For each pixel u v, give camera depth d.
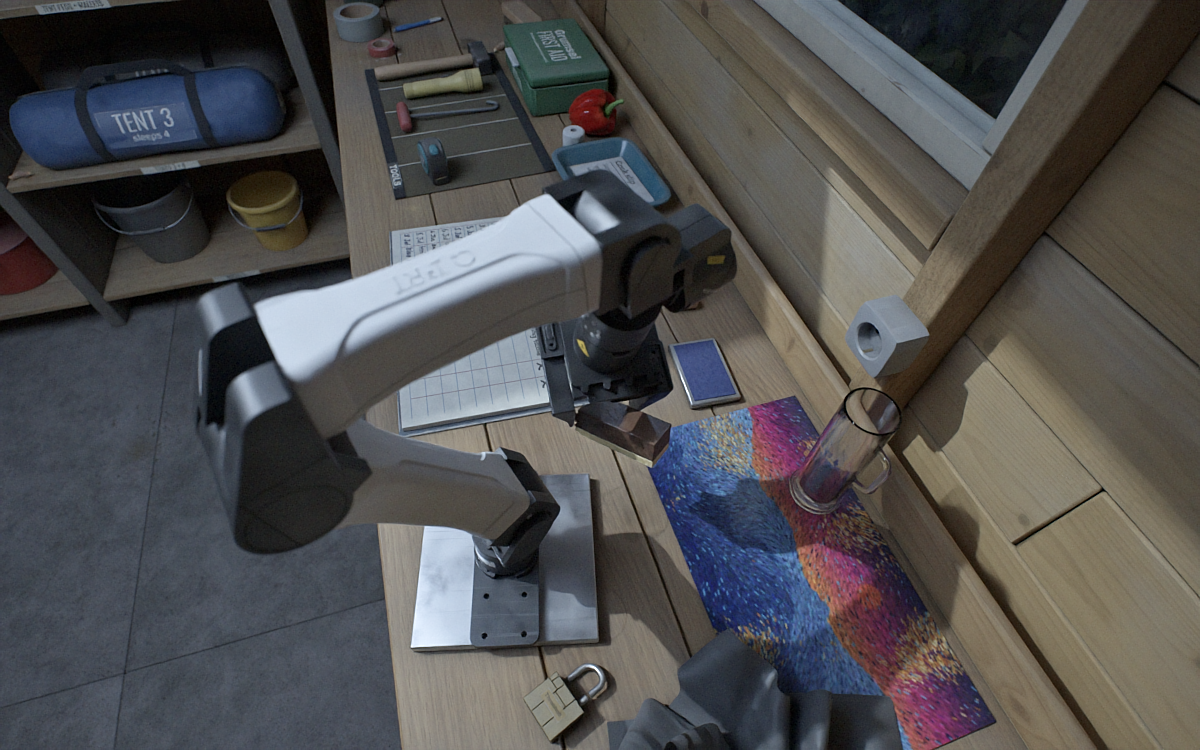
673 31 1.152
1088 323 0.517
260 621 1.465
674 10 1.126
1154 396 0.479
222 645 1.432
